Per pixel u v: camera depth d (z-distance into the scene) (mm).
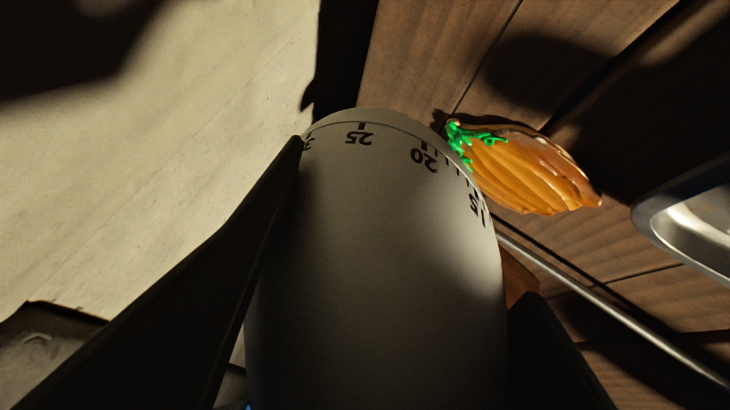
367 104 330
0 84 130
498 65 218
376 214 55
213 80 252
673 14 158
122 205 221
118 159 199
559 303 326
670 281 237
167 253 303
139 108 197
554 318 62
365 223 54
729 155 154
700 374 244
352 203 57
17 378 182
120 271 252
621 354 312
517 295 306
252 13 262
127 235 241
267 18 286
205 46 227
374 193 58
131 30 170
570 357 57
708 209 190
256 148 389
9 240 162
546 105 214
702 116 169
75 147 170
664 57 163
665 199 181
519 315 66
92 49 156
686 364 247
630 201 219
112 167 197
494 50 213
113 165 197
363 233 53
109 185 201
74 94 157
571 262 284
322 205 58
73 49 148
